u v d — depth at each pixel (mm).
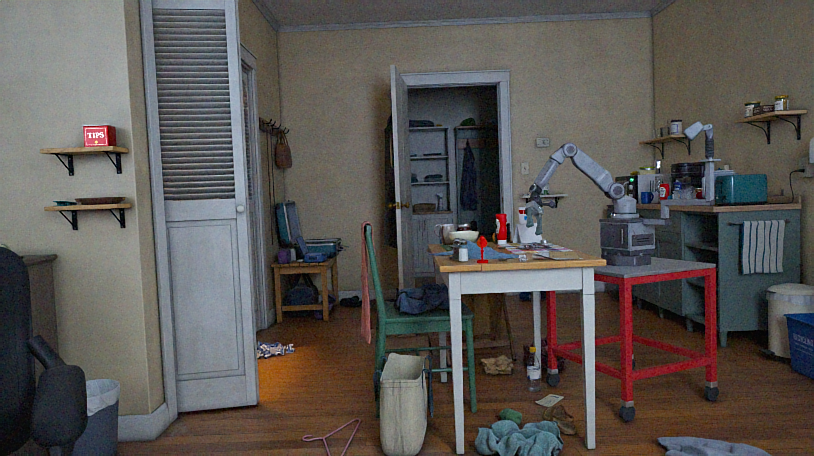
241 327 2728
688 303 3845
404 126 4958
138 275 2387
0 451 1131
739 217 3392
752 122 3735
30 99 2347
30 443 2174
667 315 4344
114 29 2331
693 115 4627
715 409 2502
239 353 2732
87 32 2333
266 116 4775
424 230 6761
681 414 2462
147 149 2497
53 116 2351
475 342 3349
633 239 2594
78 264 2385
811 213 3337
